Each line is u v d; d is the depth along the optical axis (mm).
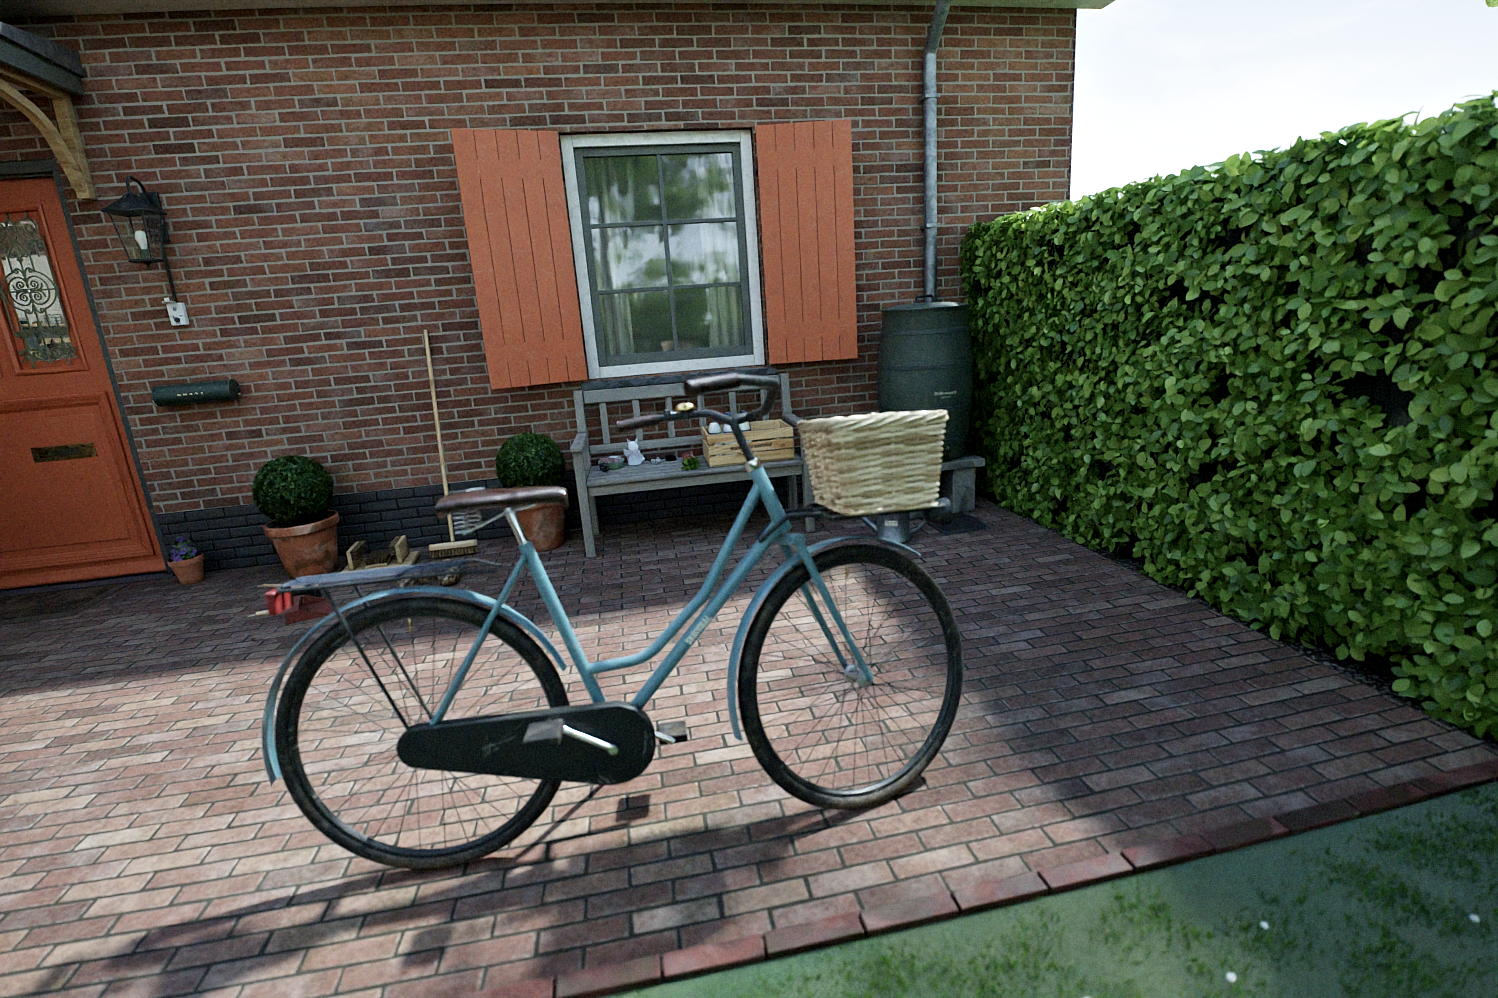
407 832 1836
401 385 4076
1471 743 1862
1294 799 1723
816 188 4114
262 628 3242
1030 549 3570
